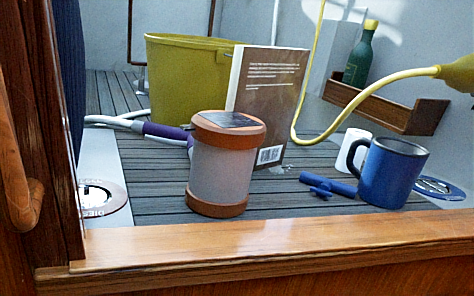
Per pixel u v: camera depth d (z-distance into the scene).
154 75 0.824
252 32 1.454
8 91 0.229
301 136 0.816
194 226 0.382
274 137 0.586
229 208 0.442
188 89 0.794
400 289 0.505
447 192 0.619
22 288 0.335
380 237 0.402
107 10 1.639
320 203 0.519
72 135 0.383
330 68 0.912
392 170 0.493
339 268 0.392
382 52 0.806
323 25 0.907
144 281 0.329
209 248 0.349
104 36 1.696
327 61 0.902
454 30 0.659
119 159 0.589
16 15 0.207
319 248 0.369
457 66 0.515
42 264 0.307
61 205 0.282
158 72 0.807
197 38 0.965
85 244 0.326
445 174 0.672
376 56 0.824
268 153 0.598
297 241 0.377
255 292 0.424
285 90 0.546
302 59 0.536
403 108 0.663
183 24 1.264
